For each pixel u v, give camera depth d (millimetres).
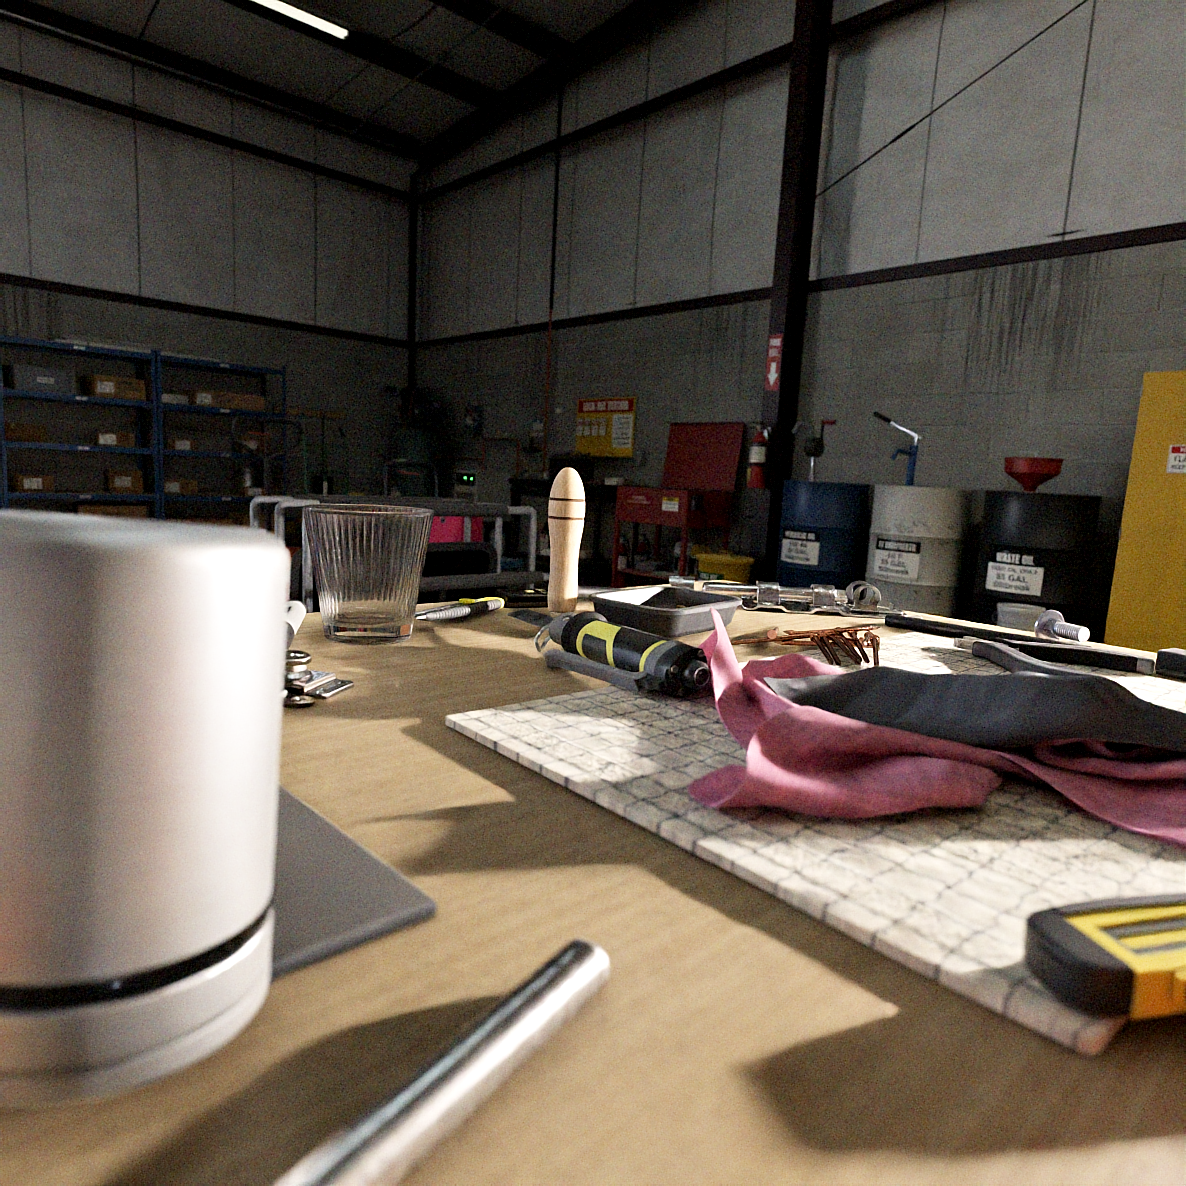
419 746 351
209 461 8636
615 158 7562
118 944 140
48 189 7492
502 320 8992
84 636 133
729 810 289
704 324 6692
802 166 5811
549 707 402
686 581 782
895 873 248
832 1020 186
